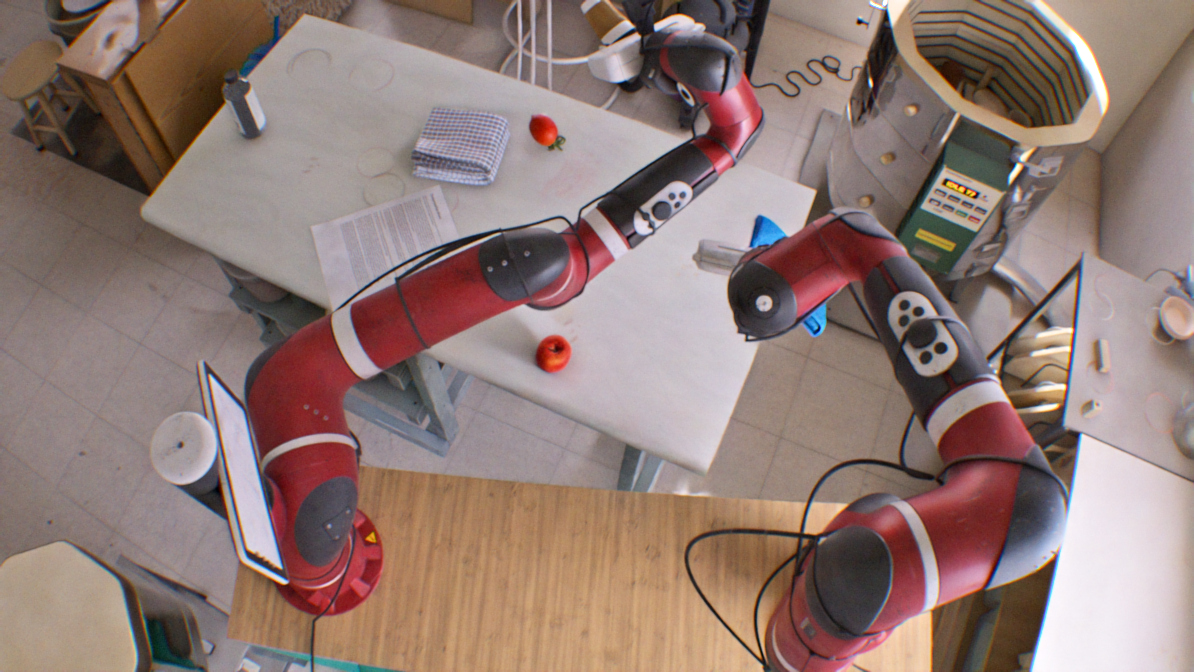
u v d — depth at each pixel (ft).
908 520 2.131
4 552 7.447
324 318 3.751
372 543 4.465
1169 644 4.577
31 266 9.147
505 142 5.611
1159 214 8.076
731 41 9.293
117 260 9.215
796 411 8.597
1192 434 5.161
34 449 8.035
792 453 8.381
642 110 10.426
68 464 7.988
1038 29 7.361
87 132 10.137
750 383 8.732
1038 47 7.486
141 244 9.328
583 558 4.505
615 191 4.256
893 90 7.031
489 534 4.551
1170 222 7.726
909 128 7.079
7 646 4.212
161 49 7.699
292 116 5.789
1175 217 7.623
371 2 11.315
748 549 4.547
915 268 2.795
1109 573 4.843
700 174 4.212
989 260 8.229
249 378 3.672
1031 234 9.790
